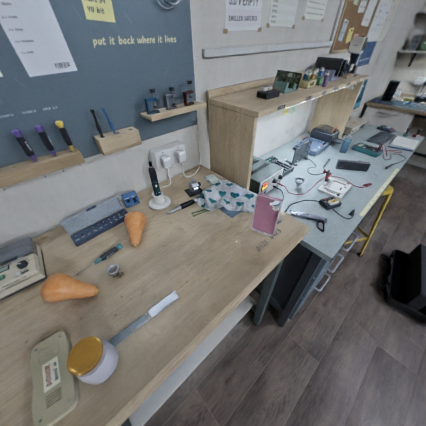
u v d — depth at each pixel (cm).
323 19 114.0
